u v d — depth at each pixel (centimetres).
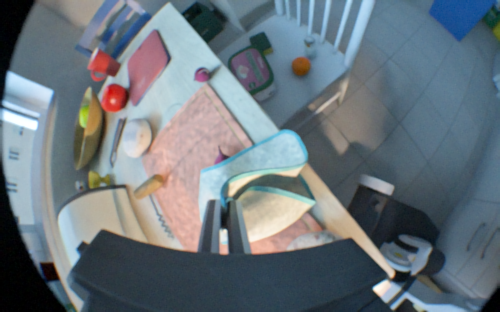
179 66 27.1
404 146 77.3
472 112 62.2
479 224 26.2
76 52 42.4
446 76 73.5
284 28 56.8
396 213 58.2
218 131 21.6
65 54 32.5
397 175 75.6
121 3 61.8
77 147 30.5
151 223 22.6
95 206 16.7
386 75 86.9
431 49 79.4
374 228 58.2
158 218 20.6
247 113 21.5
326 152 88.5
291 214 13.3
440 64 75.9
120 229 18.3
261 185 13.8
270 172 13.6
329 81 48.8
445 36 75.7
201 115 22.9
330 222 16.6
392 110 82.7
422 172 70.9
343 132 88.2
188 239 19.8
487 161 45.8
